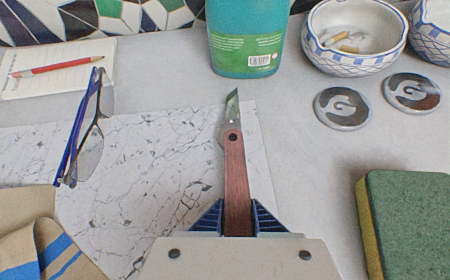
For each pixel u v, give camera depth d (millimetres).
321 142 271
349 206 238
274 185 252
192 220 237
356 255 219
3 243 217
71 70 332
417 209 203
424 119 276
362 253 220
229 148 243
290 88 307
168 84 321
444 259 186
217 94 309
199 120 289
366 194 220
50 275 221
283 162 262
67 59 341
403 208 204
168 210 243
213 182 253
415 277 182
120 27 358
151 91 317
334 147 267
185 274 124
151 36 364
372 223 208
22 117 309
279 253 136
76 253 229
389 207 205
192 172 260
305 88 305
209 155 268
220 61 297
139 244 230
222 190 249
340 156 262
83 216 245
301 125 282
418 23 296
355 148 265
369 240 210
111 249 230
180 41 356
